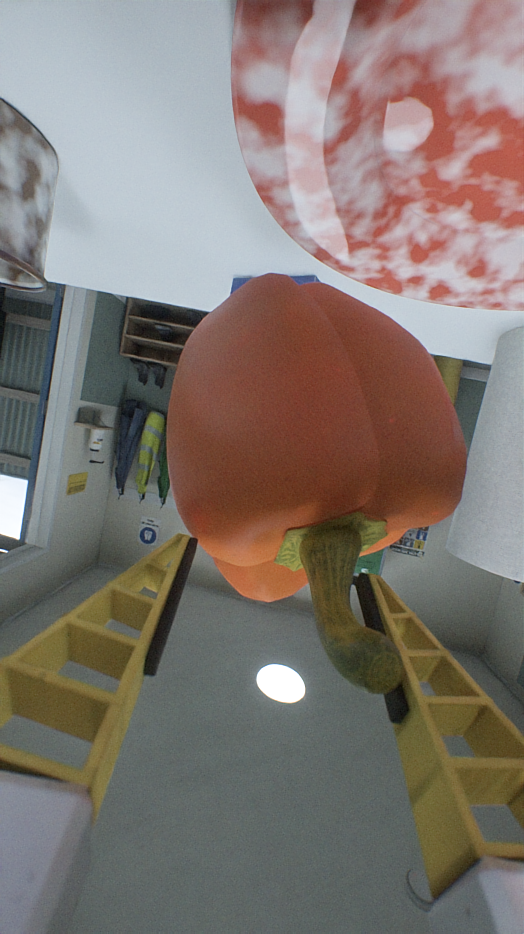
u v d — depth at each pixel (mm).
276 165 170
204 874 1251
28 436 3563
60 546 2755
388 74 136
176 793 1499
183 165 218
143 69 162
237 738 1825
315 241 226
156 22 141
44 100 191
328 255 239
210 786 1557
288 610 3282
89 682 1985
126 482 3338
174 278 403
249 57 122
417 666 68
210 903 1179
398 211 206
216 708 1988
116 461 3332
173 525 3331
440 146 162
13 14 149
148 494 3310
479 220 204
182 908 1153
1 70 178
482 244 220
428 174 179
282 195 190
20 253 217
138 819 1376
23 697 51
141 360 2991
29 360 3496
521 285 233
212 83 161
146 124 193
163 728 1794
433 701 58
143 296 492
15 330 3502
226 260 332
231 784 1584
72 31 151
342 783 1699
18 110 202
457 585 3163
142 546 3370
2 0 145
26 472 3586
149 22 141
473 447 377
